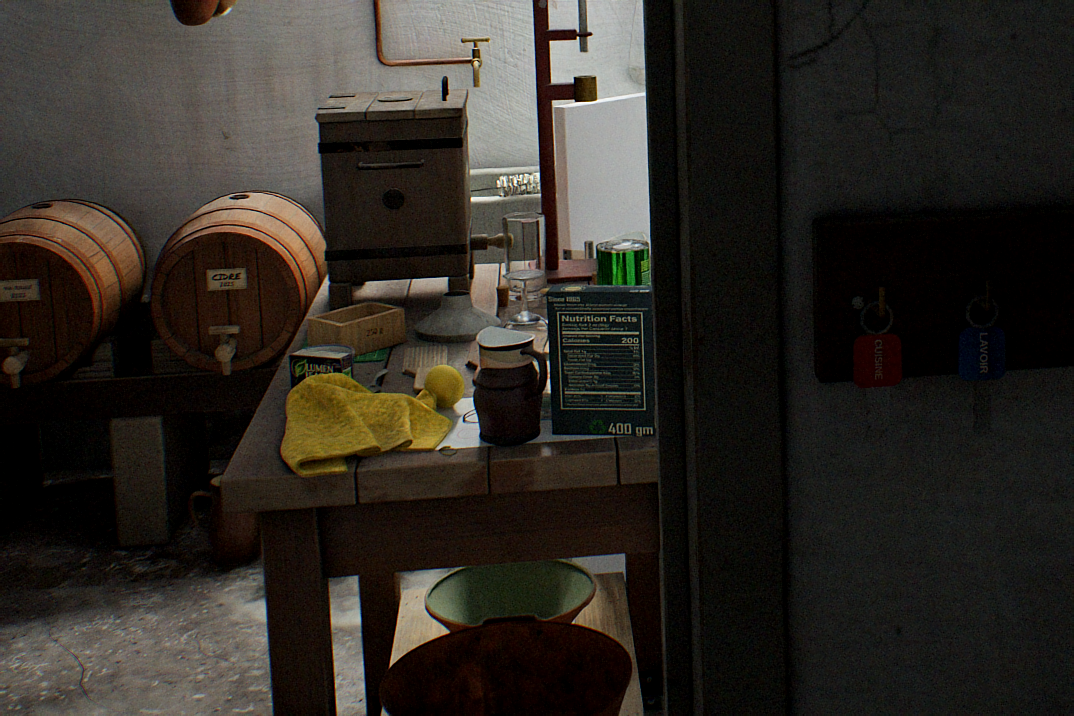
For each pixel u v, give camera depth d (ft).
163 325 12.675
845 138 2.629
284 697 6.780
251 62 14.413
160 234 14.496
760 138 2.606
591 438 6.869
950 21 2.628
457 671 8.553
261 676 10.763
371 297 9.390
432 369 7.336
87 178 14.330
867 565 2.741
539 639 8.685
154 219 14.470
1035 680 2.819
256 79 14.441
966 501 2.753
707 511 2.679
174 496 13.216
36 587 12.240
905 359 2.634
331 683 6.916
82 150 14.288
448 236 8.946
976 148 2.667
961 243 2.622
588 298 6.817
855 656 2.761
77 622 11.626
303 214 13.791
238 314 12.844
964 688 2.800
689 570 2.869
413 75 14.646
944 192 2.669
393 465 6.590
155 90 14.317
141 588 12.188
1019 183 2.688
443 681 8.491
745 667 2.728
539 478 6.669
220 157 14.485
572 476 6.690
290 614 6.735
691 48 2.568
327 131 8.764
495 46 14.721
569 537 6.963
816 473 2.703
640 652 10.326
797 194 2.630
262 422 7.168
